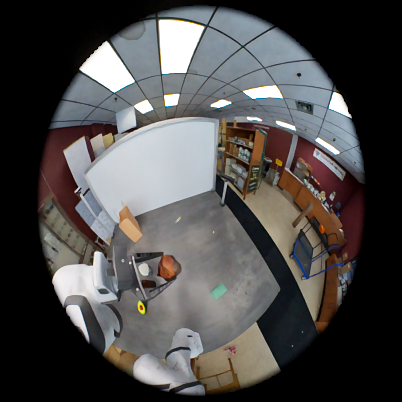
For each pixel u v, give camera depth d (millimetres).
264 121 2703
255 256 470
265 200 2033
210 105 2671
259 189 2446
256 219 1587
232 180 651
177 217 781
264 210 1759
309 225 935
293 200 1962
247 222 1561
